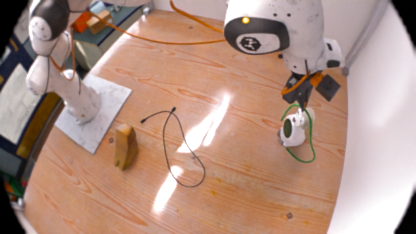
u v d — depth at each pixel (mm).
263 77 855
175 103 793
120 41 986
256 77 854
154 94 813
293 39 276
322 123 752
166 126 747
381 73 518
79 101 647
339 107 790
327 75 348
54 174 636
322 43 288
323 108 786
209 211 607
